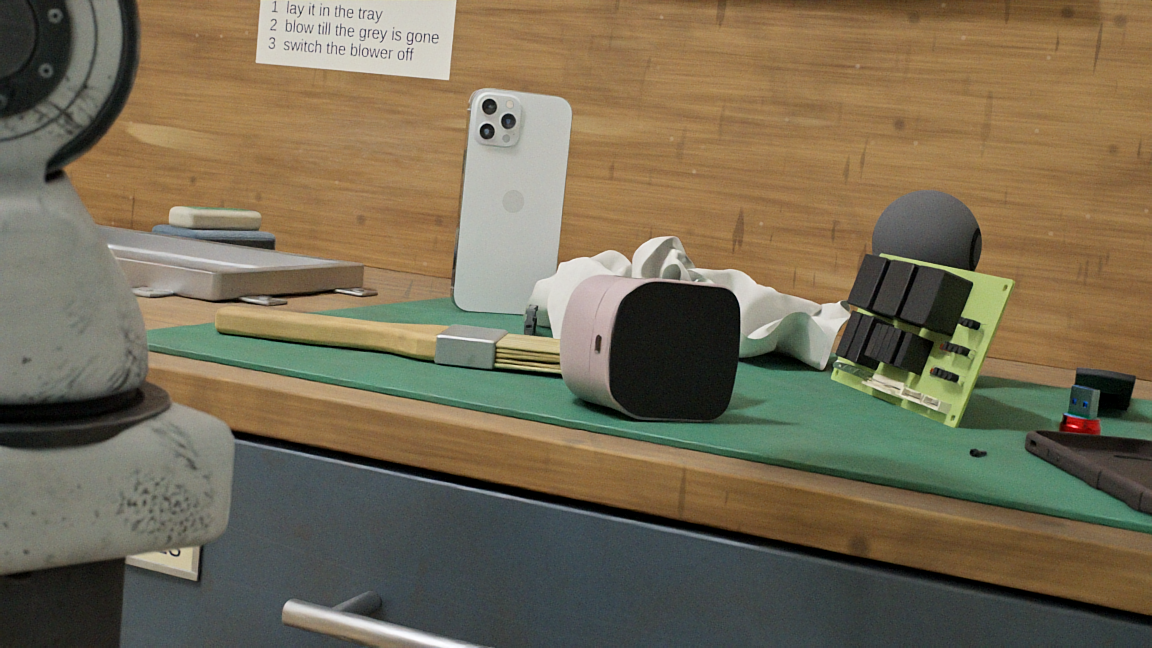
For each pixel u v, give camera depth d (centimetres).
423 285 129.4
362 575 71.8
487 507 69.0
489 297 109.7
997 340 119.2
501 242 109.4
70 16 40.5
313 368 77.2
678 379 72.4
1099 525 61.5
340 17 140.6
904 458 69.5
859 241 123.0
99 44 41.2
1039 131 117.0
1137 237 114.7
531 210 109.8
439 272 138.3
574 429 70.3
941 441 75.2
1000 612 60.3
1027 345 118.4
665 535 65.7
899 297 85.8
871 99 121.9
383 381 75.5
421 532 70.4
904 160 121.2
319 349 83.9
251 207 145.9
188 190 148.6
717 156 127.2
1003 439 77.9
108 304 42.6
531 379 81.2
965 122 119.1
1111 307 115.7
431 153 137.8
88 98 41.4
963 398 80.1
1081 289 116.5
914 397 83.5
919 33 120.1
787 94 124.6
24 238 40.3
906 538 61.4
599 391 71.5
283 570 73.6
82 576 43.5
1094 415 77.2
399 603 71.1
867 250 122.8
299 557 73.2
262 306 103.5
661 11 128.4
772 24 124.7
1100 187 115.5
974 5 118.3
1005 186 118.2
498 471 68.5
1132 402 98.2
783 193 125.2
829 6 122.7
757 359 99.8
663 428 70.6
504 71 134.5
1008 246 118.4
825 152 123.6
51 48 40.4
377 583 71.5
